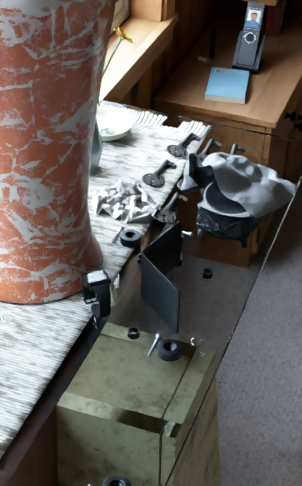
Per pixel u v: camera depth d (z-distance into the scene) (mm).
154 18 2757
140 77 2695
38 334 1585
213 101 2818
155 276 1608
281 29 3268
